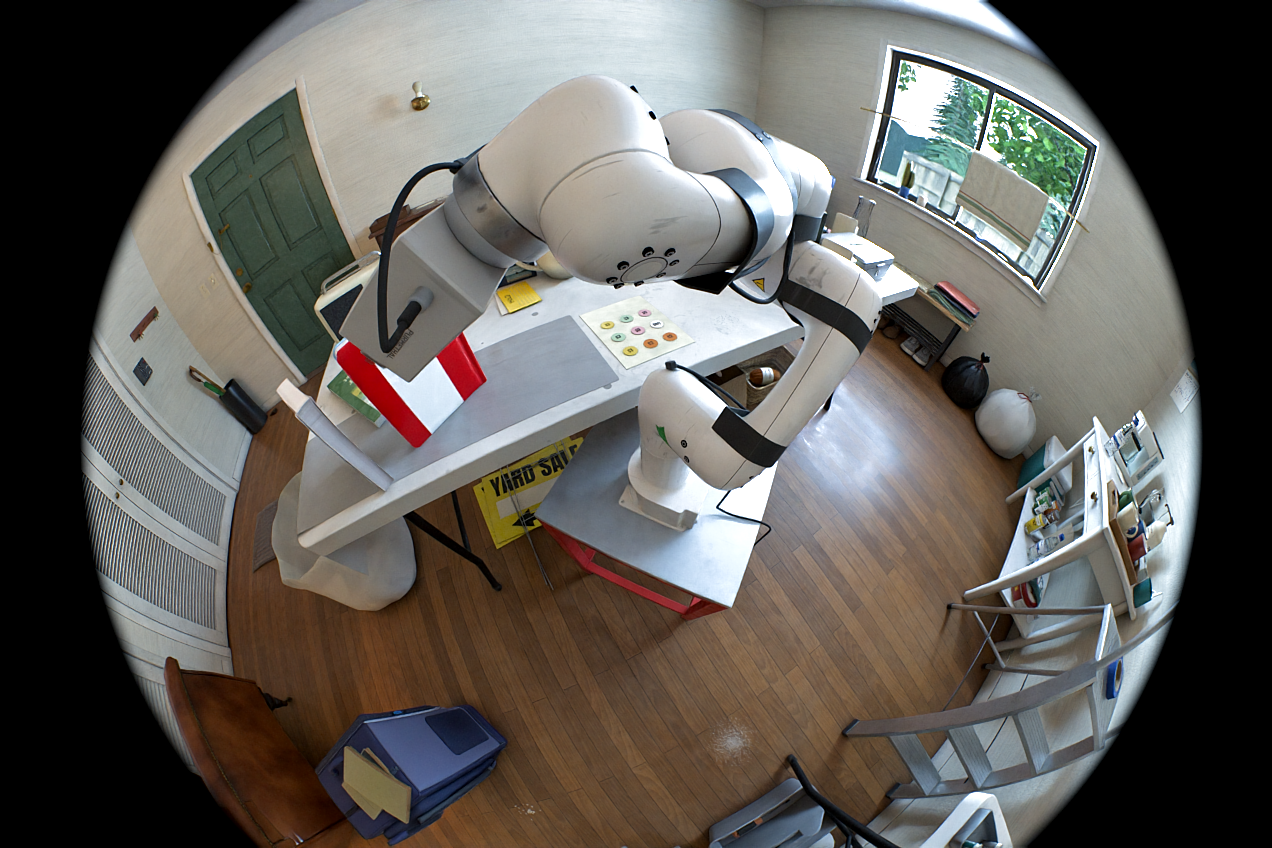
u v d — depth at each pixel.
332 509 0.355
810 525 1.090
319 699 0.597
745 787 0.583
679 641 0.885
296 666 0.646
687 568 0.499
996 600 0.783
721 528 0.537
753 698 0.764
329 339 1.633
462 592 0.957
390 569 0.828
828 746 0.627
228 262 0.678
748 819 0.461
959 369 1.371
